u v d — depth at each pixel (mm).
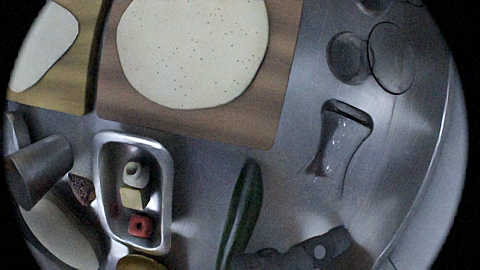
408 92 200
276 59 200
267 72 205
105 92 209
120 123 241
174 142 248
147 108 215
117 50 195
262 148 228
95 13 178
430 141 155
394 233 181
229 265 263
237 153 252
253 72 197
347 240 129
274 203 273
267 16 181
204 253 304
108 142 207
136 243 254
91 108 231
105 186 232
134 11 175
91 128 243
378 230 214
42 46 177
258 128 222
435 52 138
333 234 131
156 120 219
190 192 268
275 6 183
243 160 254
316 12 200
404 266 158
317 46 213
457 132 126
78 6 171
